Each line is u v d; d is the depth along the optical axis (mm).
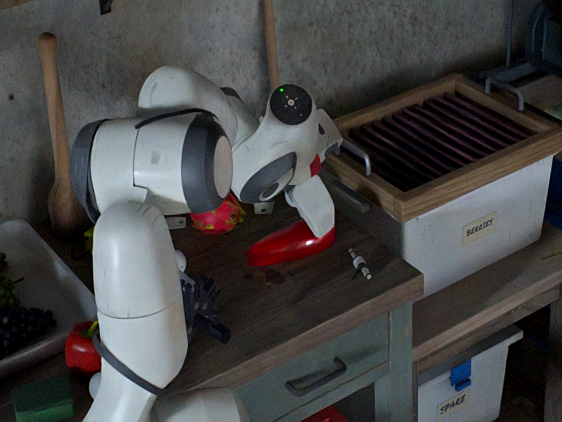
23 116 2236
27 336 1938
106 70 2311
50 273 2135
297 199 1931
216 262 2152
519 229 2487
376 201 2287
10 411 1818
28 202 2304
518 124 2520
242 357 1902
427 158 2408
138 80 2362
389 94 2787
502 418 2764
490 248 2451
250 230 2242
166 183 1386
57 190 2207
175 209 1411
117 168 1400
